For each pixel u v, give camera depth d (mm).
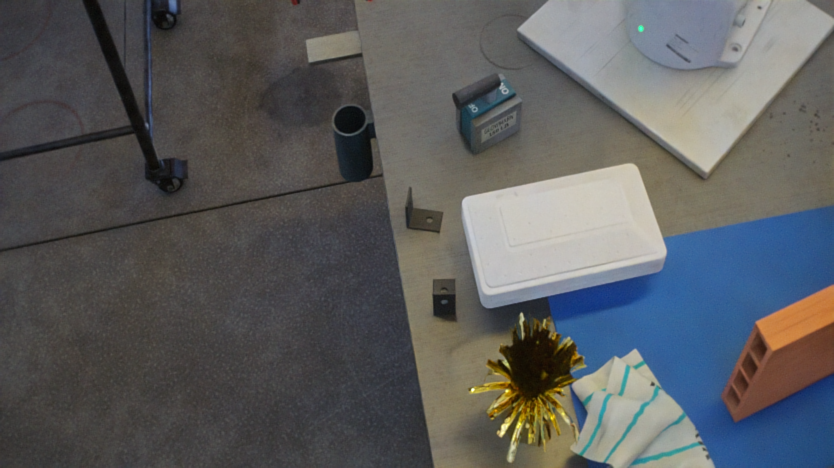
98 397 1992
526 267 996
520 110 1159
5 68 2470
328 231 2165
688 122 1165
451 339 1053
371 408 1950
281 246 2152
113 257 2162
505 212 1017
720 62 1199
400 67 1249
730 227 1100
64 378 2018
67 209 2235
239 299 2091
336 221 2177
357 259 2125
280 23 2490
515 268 995
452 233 1120
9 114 2391
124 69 1942
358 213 2185
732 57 1200
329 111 2336
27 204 2249
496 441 993
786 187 1127
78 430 1958
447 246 1112
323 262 2126
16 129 2365
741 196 1124
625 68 1212
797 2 1254
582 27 1250
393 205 1144
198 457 1916
